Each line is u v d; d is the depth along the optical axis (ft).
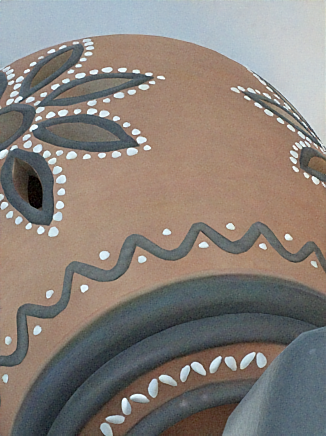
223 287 0.583
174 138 0.665
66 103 0.701
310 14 0.948
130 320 0.574
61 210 0.635
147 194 0.631
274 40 0.950
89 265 0.608
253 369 0.584
